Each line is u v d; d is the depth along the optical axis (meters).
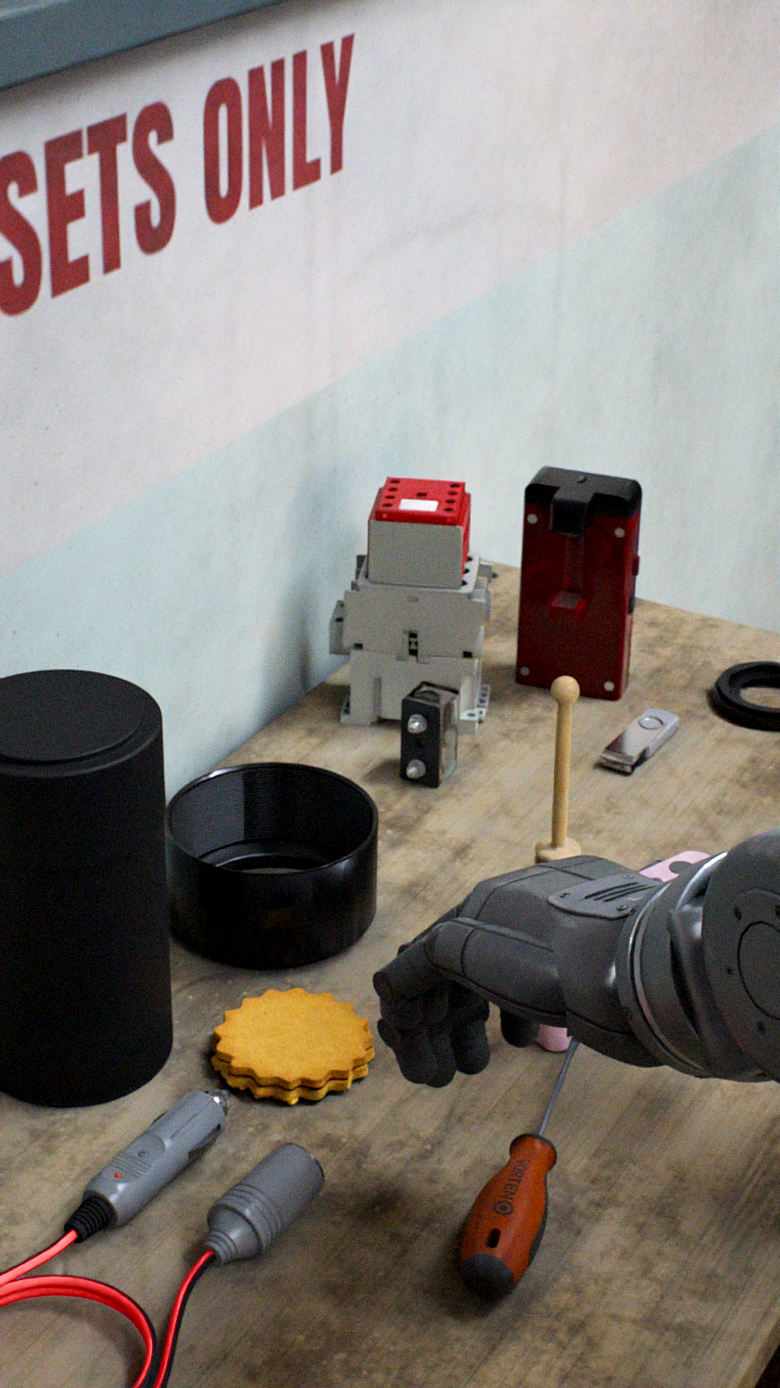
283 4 0.990
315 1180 0.801
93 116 0.887
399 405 1.190
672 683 1.183
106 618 0.988
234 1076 0.870
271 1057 0.874
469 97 1.173
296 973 0.944
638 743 1.106
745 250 1.621
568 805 1.071
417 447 1.222
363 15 1.055
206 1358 0.746
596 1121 0.862
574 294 1.362
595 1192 0.825
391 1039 0.746
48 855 0.804
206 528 1.045
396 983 0.727
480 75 1.178
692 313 1.554
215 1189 0.822
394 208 1.130
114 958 0.836
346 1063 0.873
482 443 1.296
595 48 1.300
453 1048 0.787
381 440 1.181
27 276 0.874
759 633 1.238
